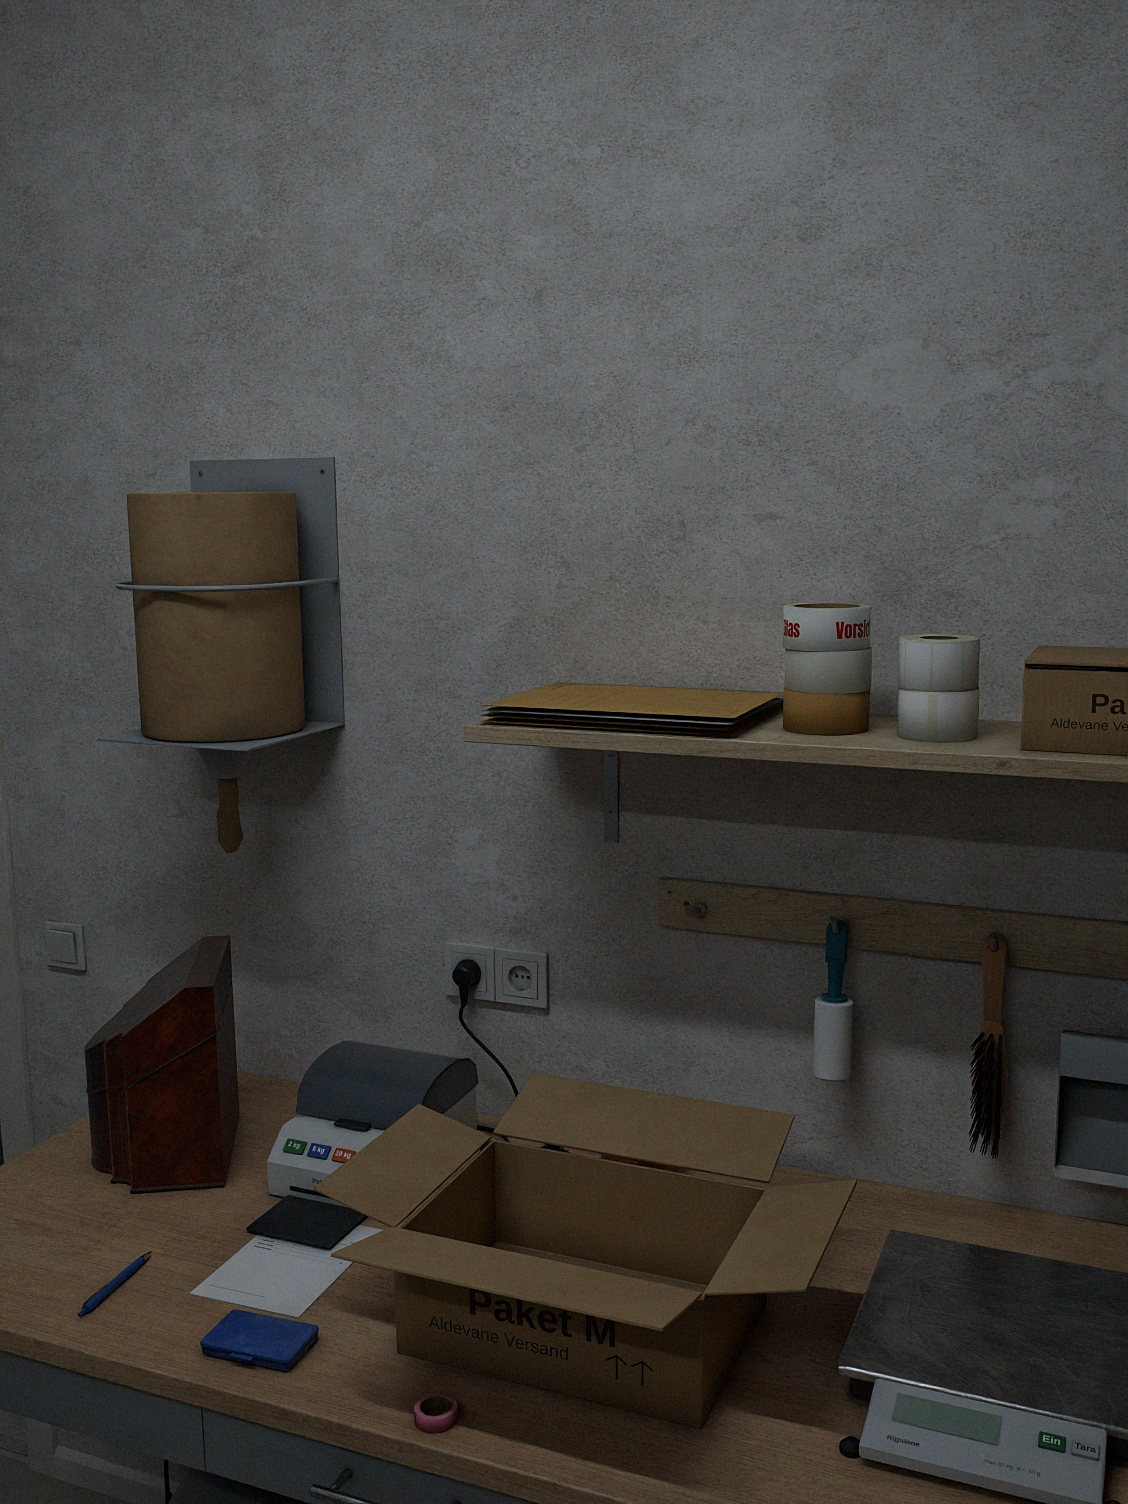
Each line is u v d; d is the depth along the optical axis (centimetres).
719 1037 201.6
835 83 174.9
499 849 210.5
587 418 194.3
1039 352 170.9
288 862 225.6
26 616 238.2
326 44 200.3
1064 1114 180.4
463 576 205.5
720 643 192.2
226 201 210.6
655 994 204.4
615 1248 171.7
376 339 204.7
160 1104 191.2
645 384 190.4
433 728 211.5
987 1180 189.9
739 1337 154.5
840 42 173.9
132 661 231.1
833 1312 163.1
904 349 176.8
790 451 184.4
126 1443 162.2
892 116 173.0
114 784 236.7
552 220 191.7
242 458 216.7
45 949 248.7
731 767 194.4
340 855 221.6
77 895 243.8
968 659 162.8
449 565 206.1
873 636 184.1
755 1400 147.3
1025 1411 138.2
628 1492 133.9
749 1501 132.5
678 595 193.4
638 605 195.9
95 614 232.5
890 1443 136.6
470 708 208.5
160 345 219.2
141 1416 160.6
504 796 208.7
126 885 239.2
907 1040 191.1
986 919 182.7
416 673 211.1
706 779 196.1
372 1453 143.5
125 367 222.3
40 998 251.0
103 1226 184.2
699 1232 166.9
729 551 189.6
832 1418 144.3
